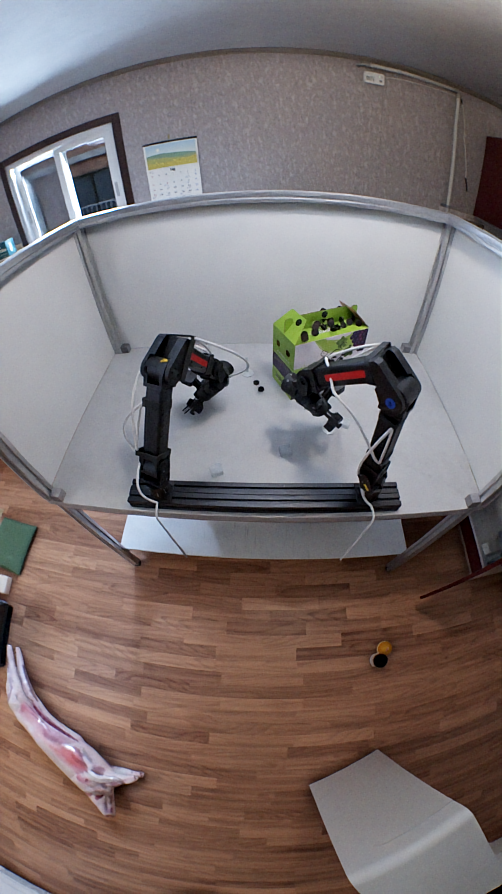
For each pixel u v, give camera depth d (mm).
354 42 509
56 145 1069
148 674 1189
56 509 1818
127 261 1065
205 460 975
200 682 1169
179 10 301
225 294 1186
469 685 955
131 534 1469
